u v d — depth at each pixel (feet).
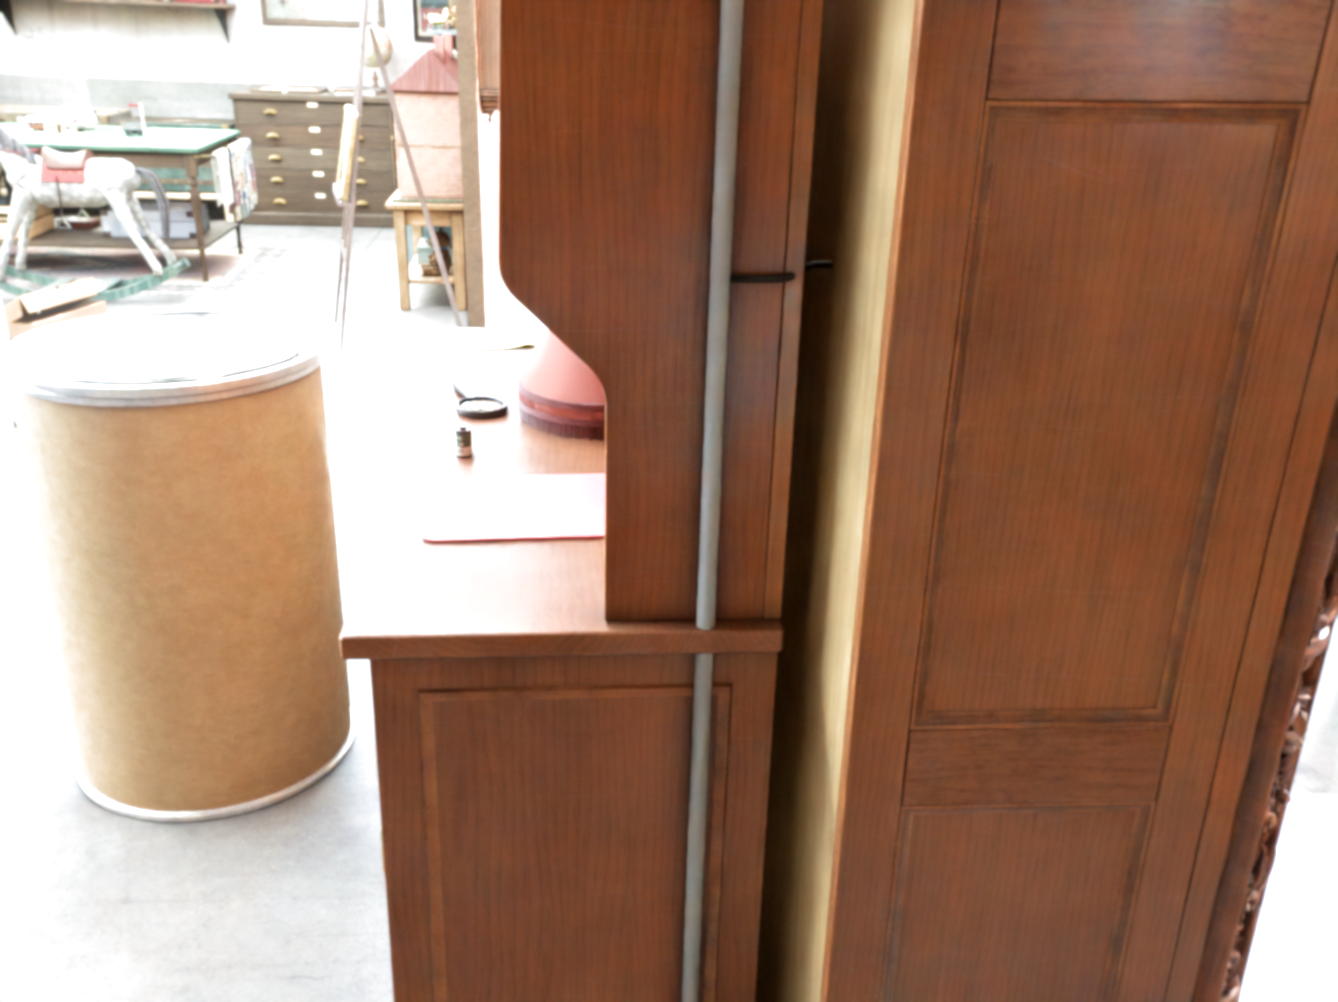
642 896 4.846
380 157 28.166
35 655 10.017
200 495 7.307
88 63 29.088
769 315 3.984
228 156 23.265
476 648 4.272
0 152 20.275
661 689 4.478
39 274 21.712
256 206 28.363
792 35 3.663
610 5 3.591
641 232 3.848
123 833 7.949
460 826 4.649
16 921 7.201
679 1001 5.067
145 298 21.499
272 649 7.918
